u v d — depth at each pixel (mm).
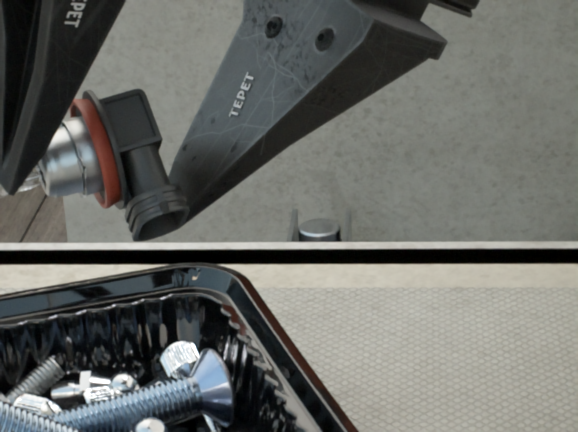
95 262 610
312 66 398
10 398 487
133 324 505
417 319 556
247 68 416
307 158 1533
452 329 548
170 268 512
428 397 507
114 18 356
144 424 451
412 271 592
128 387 488
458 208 1542
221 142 414
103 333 502
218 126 417
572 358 527
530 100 1492
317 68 396
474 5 435
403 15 411
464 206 1541
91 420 456
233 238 1573
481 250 607
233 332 488
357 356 533
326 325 555
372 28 387
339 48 393
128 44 1499
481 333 545
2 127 389
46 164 399
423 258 602
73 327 499
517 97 1492
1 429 422
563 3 1452
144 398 464
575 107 1491
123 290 507
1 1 378
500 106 1496
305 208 1554
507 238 1551
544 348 534
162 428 452
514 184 1527
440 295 572
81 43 359
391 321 556
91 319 501
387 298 572
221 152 413
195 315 510
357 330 550
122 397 464
